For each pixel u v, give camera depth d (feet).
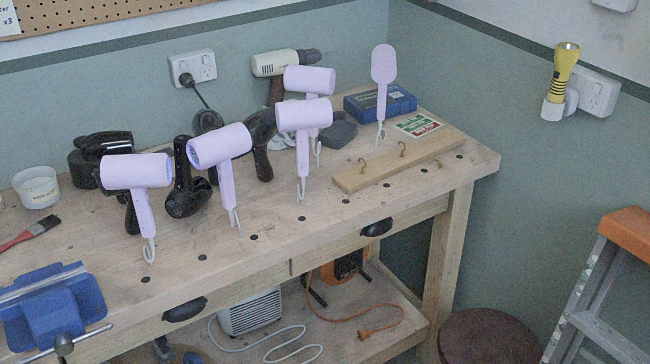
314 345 5.903
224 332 6.067
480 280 5.877
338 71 5.803
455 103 5.345
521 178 4.925
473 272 5.935
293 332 6.063
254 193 4.486
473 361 4.994
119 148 4.026
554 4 4.105
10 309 2.997
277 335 6.031
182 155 4.005
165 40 4.666
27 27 4.006
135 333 3.904
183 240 4.032
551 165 4.596
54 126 4.525
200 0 4.583
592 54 3.972
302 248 4.121
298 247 4.093
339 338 5.995
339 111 5.358
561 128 4.396
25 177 4.415
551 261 4.932
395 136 5.192
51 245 3.995
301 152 4.048
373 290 6.555
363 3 5.553
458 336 5.218
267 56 4.973
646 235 3.674
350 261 6.157
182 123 5.131
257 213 4.279
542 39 4.289
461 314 5.428
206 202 4.281
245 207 4.340
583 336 4.459
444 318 6.158
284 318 6.221
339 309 6.323
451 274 5.769
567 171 4.477
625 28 3.710
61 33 4.216
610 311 4.552
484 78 4.925
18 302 3.010
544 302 5.168
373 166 4.679
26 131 4.427
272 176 4.594
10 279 3.724
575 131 4.294
